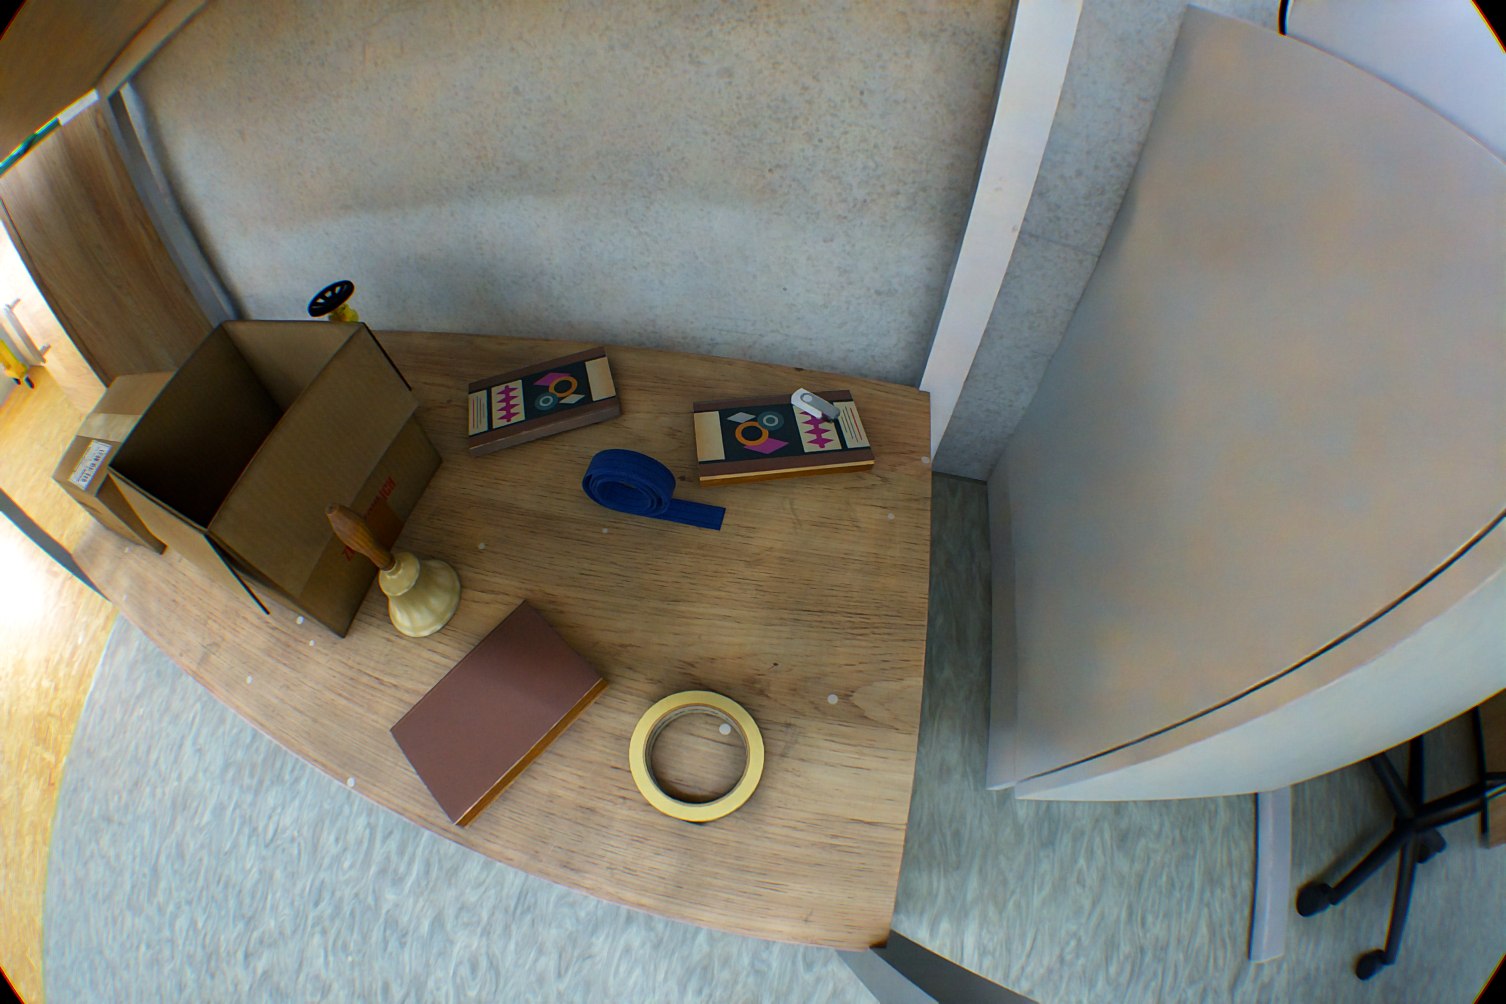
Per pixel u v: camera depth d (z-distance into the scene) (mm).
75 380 600
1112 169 399
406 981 399
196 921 354
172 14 215
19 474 852
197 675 390
